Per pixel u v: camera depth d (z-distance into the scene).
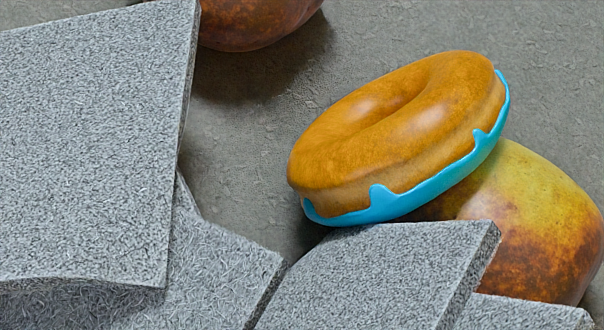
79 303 0.413
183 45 0.445
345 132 0.465
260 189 0.494
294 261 0.479
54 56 0.469
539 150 0.505
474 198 0.429
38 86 0.460
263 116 0.510
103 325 0.404
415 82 0.459
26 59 0.475
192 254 0.400
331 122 0.470
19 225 0.412
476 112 0.414
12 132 0.447
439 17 0.537
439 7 0.540
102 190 0.409
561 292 0.421
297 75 0.520
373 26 0.533
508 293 0.421
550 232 0.422
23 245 0.405
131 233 0.398
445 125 0.409
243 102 0.513
